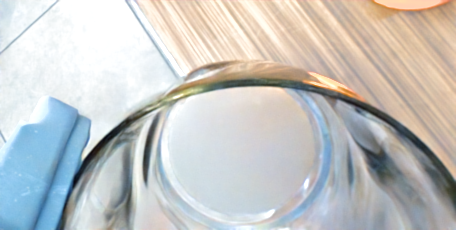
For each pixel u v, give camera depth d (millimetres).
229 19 468
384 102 411
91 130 1401
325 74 430
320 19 437
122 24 1397
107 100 1391
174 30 488
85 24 1443
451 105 392
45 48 1487
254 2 460
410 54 407
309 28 439
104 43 1413
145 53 1361
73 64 1445
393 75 410
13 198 106
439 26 401
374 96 414
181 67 482
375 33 418
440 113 395
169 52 489
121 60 1387
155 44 1353
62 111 132
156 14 497
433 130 395
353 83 421
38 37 1501
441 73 397
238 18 465
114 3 1413
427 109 398
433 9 404
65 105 135
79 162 124
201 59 474
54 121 128
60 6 1482
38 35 1502
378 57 416
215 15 473
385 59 414
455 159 388
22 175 112
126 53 1383
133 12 1388
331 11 434
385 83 412
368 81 417
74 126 130
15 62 1524
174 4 491
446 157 390
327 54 431
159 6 497
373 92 415
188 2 485
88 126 133
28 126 124
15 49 1529
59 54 1466
